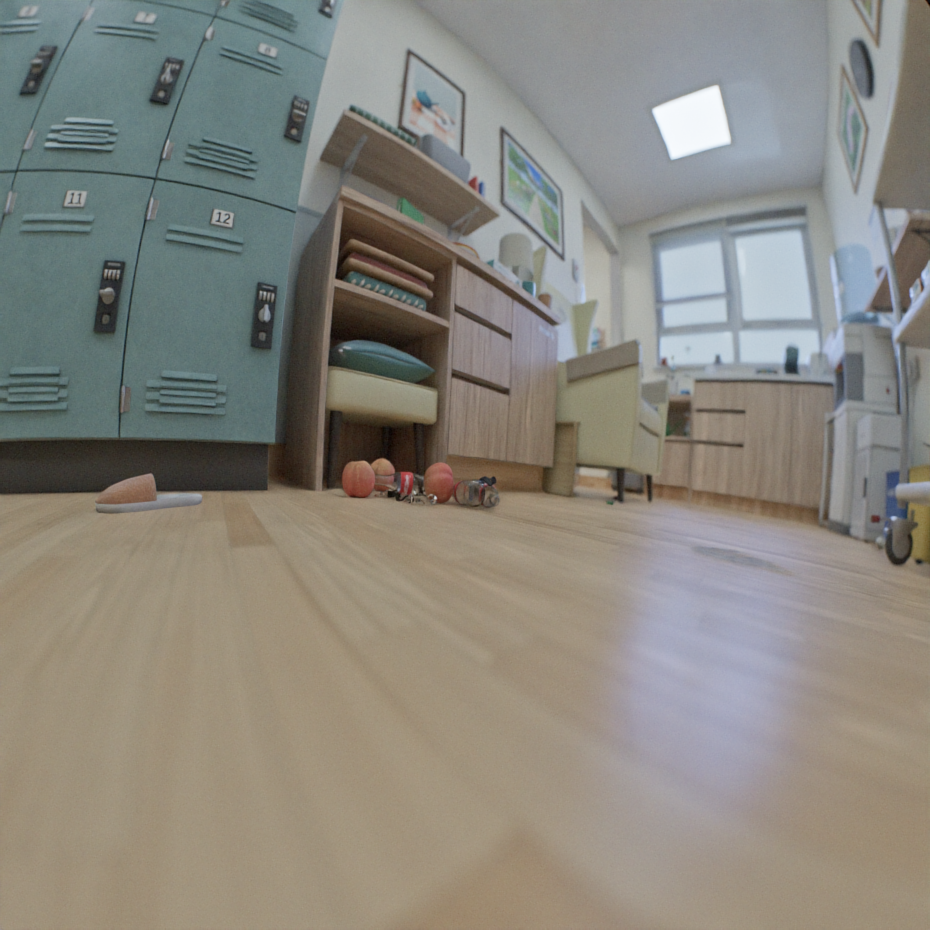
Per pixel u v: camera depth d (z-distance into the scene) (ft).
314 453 2.844
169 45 1.213
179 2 1.090
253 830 0.209
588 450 4.966
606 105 5.346
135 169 1.407
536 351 4.583
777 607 0.679
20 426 1.211
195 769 0.246
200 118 1.599
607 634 0.610
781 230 5.310
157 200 1.581
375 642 0.551
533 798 0.270
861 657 0.345
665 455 8.376
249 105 1.805
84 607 0.442
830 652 0.403
